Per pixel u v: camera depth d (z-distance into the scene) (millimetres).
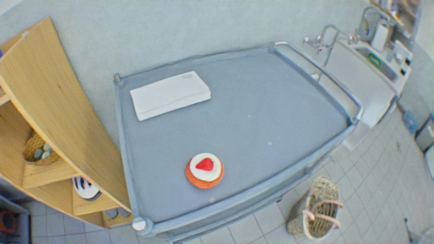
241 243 930
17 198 1066
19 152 473
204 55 744
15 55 239
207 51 733
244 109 498
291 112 476
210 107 513
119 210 1006
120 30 554
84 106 632
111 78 682
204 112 502
